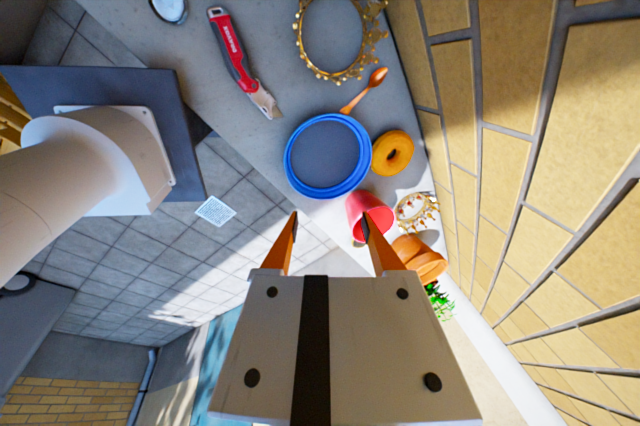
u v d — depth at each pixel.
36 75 0.174
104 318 1.747
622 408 0.227
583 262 0.185
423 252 0.507
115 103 0.212
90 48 0.584
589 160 0.131
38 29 0.514
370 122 0.341
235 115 0.289
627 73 0.086
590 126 0.118
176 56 0.225
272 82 0.271
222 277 1.643
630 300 0.154
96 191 0.172
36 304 1.130
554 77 0.124
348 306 0.084
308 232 1.478
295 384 0.059
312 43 0.248
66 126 0.160
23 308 1.067
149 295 1.622
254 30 0.226
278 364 0.065
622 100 0.094
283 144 0.337
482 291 0.614
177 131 0.251
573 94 0.117
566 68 0.112
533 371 0.545
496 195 0.274
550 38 0.111
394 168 0.378
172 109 0.233
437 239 0.671
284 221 1.354
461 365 0.760
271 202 1.225
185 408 1.533
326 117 0.310
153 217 1.109
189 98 0.260
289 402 0.056
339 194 0.404
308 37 0.243
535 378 0.563
